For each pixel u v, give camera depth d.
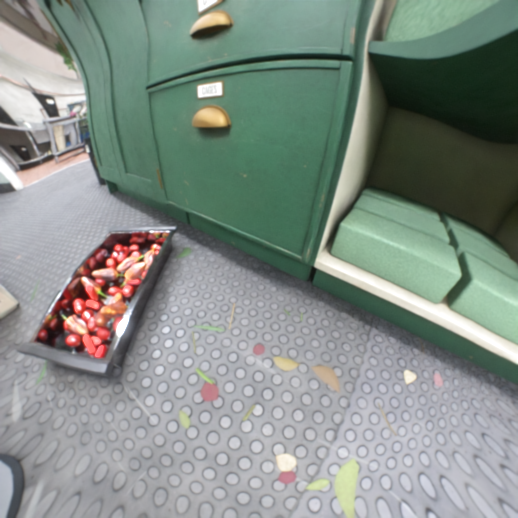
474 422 0.207
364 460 0.197
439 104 0.261
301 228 0.330
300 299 0.439
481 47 0.113
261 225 0.382
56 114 2.071
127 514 0.138
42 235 0.598
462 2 0.117
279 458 0.208
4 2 2.454
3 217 0.763
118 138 0.563
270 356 0.330
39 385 0.215
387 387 0.285
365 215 0.375
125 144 0.556
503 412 0.217
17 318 0.302
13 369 0.225
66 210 0.780
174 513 0.140
